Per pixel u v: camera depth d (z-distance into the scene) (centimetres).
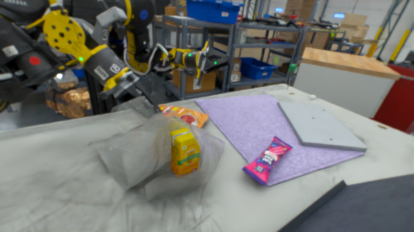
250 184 45.4
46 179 40.6
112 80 33.8
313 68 158.6
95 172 43.5
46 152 47.2
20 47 31.4
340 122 73.9
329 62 153.5
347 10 945.7
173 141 40.7
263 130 66.0
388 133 74.8
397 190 32.4
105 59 33.9
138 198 39.0
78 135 54.0
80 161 45.8
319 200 40.7
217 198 41.1
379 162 58.1
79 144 50.9
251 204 40.7
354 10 924.4
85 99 168.6
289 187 45.8
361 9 903.4
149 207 37.6
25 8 40.8
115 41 329.3
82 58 32.5
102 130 57.1
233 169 49.1
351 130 73.7
